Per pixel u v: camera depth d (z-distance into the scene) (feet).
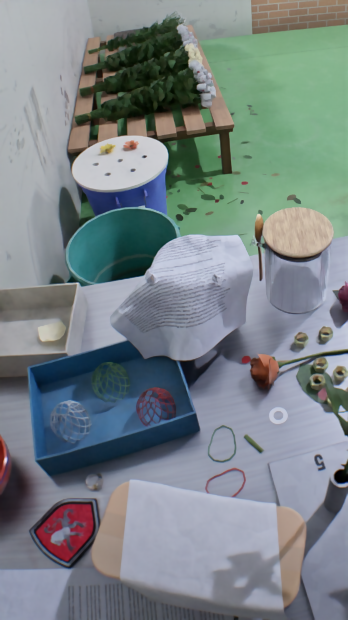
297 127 9.482
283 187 7.856
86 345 2.234
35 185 5.142
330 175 8.092
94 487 1.623
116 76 8.453
